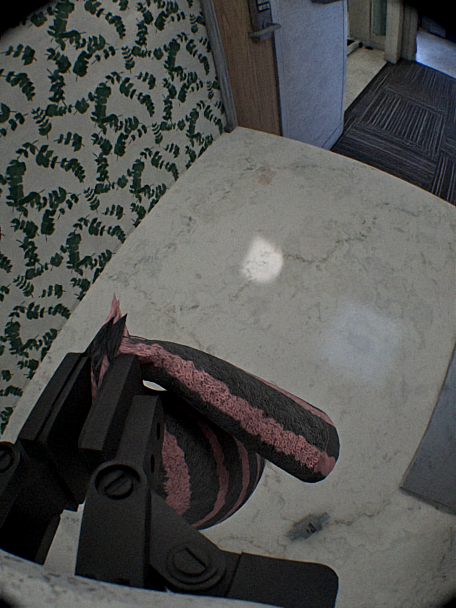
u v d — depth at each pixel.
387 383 0.480
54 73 0.318
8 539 0.054
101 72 0.386
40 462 0.064
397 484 0.413
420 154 1.647
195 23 0.459
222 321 0.565
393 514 0.394
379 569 0.356
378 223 0.596
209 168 0.719
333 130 1.638
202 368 0.116
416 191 0.617
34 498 0.059
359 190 0.635
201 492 0.149
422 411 0.451
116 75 0.414
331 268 0.573
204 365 0.118
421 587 0.318
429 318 0.507
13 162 0.354
